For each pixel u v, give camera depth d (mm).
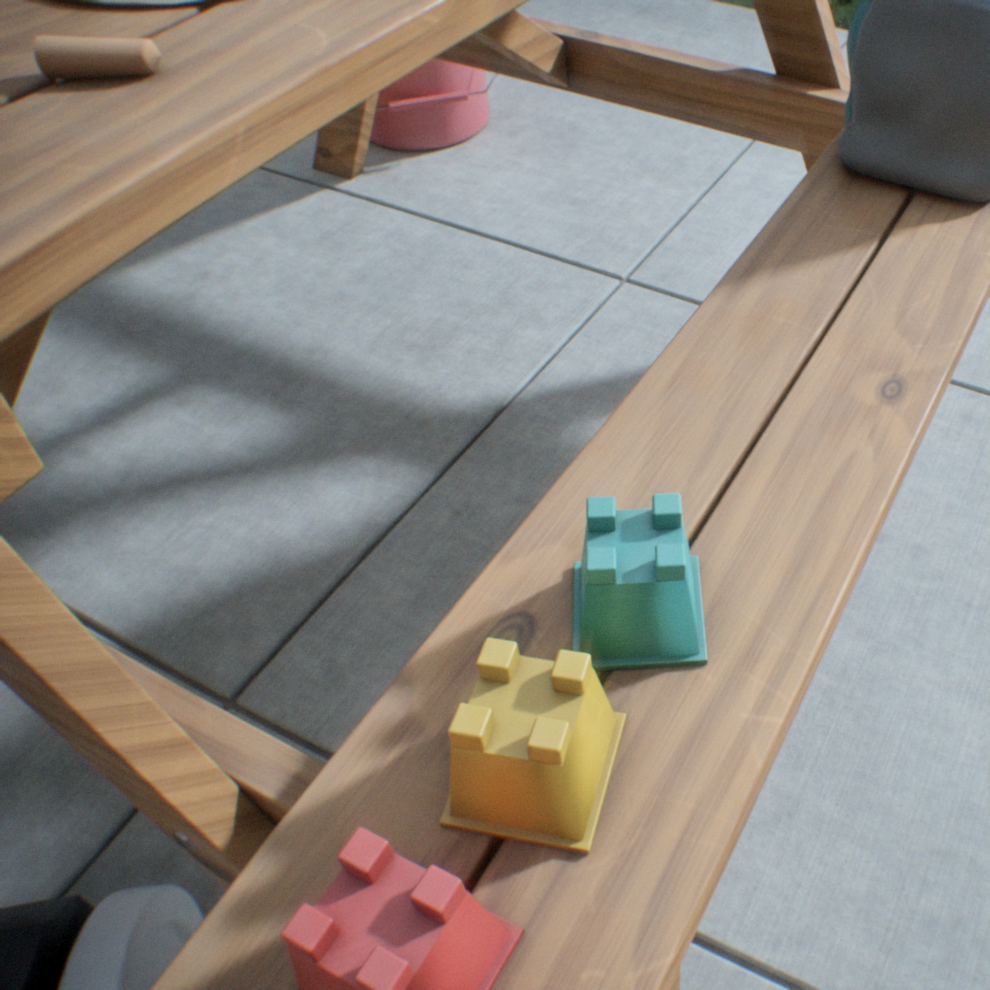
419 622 1200
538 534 736
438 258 1730
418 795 590
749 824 1042
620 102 1485
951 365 900
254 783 629
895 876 1011
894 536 1330
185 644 1160
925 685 1170
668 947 537
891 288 976
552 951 532
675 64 1405
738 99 1400
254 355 1529
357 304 1629
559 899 552
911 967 948
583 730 560
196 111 548
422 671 650
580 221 1834
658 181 1946
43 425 1402
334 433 1418
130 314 1588
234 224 1780
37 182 492
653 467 790
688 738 625
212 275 1669
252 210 1814
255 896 542
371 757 606
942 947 963
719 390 858
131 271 1671
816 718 1133
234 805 626
